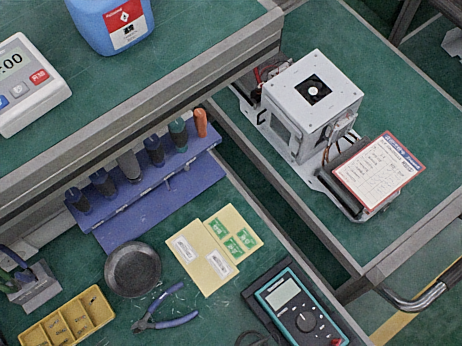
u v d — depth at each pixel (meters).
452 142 1.074
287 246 0.985
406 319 1.687
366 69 1.155
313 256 1.268
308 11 1.228
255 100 1.086
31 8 0.475
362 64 1.161
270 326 0.916
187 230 1.001
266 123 1.040
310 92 0.950
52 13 0.472
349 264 0.979
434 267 1.759
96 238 0.992
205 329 0.923
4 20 0.469
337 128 0.926
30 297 0.939
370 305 1.709
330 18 1.218
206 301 0.944
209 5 0.473
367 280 0.944
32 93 0.407
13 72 0.415
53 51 0.454
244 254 0.979
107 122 0.422
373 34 1.196
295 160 1.051
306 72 0.962
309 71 0.963
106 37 0.424
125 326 0.927
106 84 0.438
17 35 0.432
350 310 1.703
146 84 0.438
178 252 0.982
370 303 1.711
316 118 0.920
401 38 1.432
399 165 0.921
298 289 0.903
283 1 1.232
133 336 0.920
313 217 1.009
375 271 0.940
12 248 0.900
